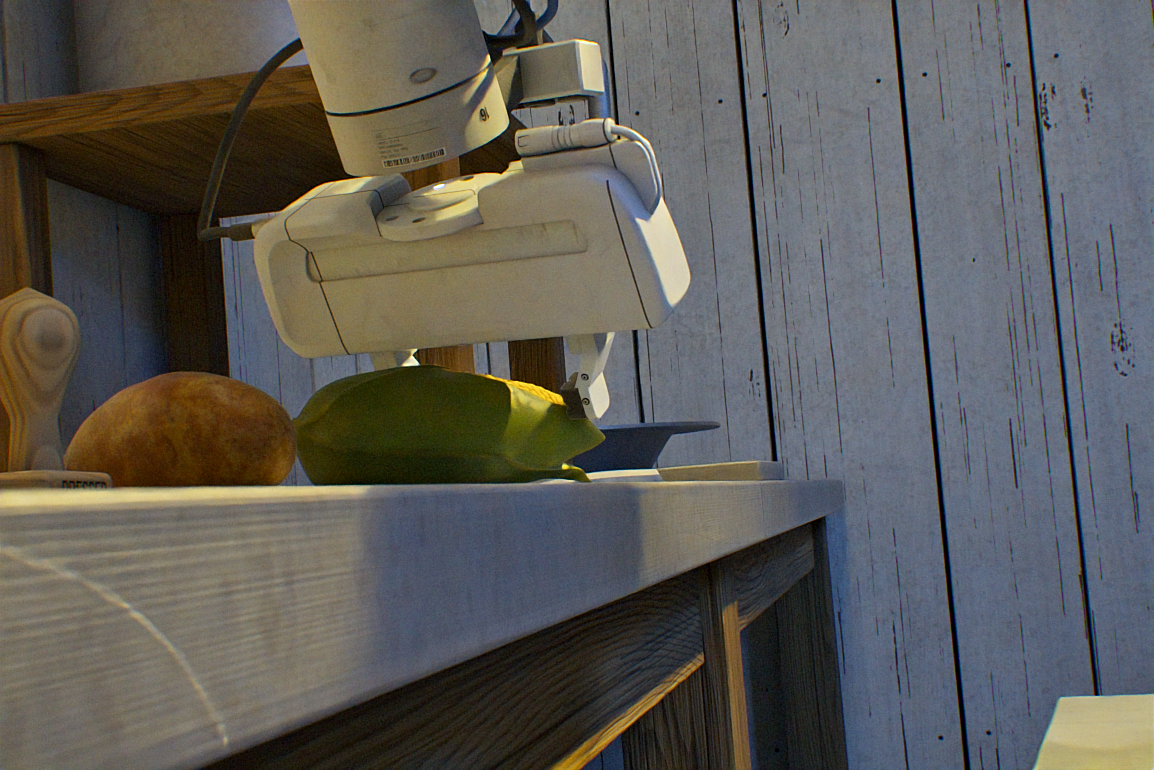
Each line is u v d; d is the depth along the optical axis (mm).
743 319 2226
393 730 421
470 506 361
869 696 2161
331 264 763
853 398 2188
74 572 191
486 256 729
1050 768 601
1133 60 2142
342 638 275
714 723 998
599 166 697
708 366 2232
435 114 690
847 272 2200
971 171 2178
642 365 2250
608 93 1356
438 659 327
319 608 266
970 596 2146
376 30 674
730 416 2222
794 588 2090
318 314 776
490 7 2323
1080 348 2134
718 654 1000
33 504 184
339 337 777
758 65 2240
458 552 348
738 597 1214
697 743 999
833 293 2202
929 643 2150
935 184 2187
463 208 720
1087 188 2144
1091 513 2119
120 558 202
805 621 2084
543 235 713
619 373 2255
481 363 2298
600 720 678
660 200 715
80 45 1347
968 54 2188
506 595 384
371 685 287
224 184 1466
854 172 2206
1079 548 2172
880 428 2179
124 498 205
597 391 758
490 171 1498
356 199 748
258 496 247
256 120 1247
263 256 764
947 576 2202
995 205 2169
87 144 1282
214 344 1579
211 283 1586
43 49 1428
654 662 823
